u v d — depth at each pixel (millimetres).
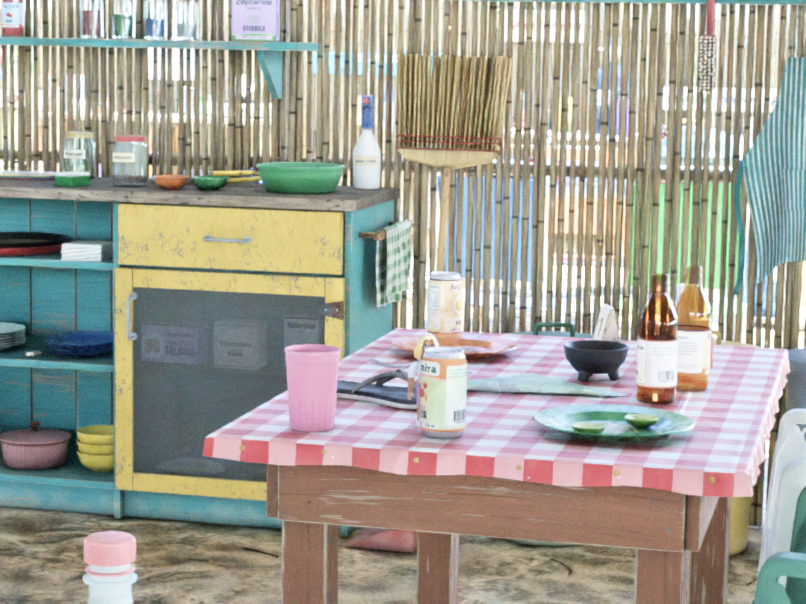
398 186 5429
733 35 5155
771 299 5217
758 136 5092
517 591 4643
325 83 5437
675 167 5236
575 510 2650
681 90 5206
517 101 5316
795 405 4895
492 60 5278
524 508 2667
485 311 5413
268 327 5073
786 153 5074
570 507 2652
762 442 2783
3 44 5438
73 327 5698
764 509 5510
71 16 5600
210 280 5087
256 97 5500
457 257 5416
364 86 5419
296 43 5231
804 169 5071
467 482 2683
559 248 5334
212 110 5532
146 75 5571
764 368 3355
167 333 5144
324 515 2740
